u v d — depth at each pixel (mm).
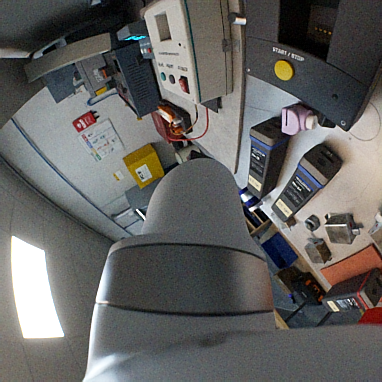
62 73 818
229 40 189
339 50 51
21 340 474
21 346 431
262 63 127
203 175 72
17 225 1260
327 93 90
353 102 72
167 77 294
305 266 1451
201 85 244
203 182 69
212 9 132
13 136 1172
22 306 743
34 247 1405
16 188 1456
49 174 1903
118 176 2739
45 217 1943
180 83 252
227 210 60
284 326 1026
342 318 1186
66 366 663
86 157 2133
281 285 1804
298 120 178
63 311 1258
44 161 1727
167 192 75
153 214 73
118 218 3298
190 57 195
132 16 356
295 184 225
